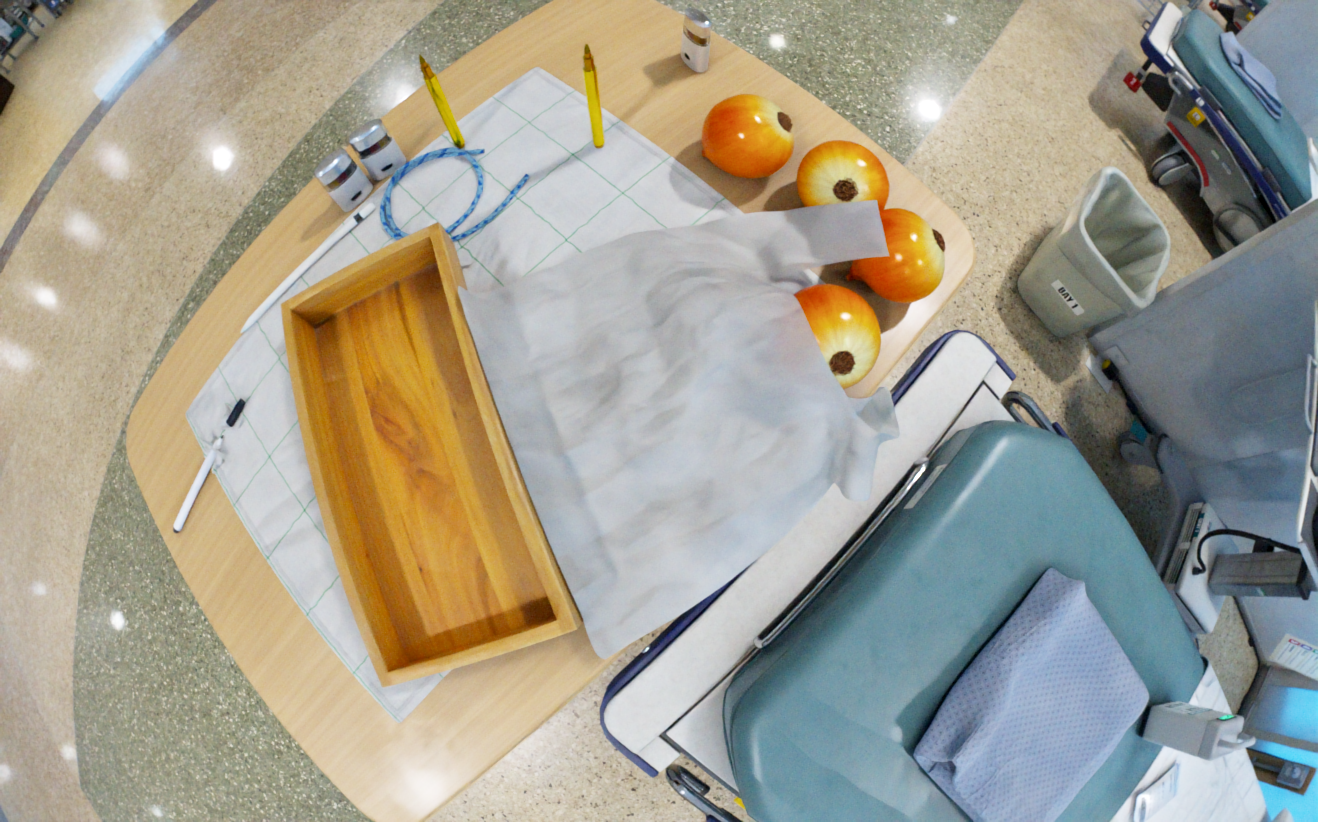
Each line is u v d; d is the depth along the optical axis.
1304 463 0.766
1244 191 1.127
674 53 0.499
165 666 1.201
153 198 1.442
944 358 0.811
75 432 1.302
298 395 0.390
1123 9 1.734
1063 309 1.265
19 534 1.228
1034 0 1.654
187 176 1.451
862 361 0.391
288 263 0.463
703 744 0.731
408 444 0.427
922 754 0.579
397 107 0.489
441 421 0.430
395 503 0.420
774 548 0.770
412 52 1.507
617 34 0.504
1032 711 0.592
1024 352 1.373
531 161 0.476
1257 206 1.107
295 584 0.420
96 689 1.161
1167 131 1.568
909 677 0.622
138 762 1.130
